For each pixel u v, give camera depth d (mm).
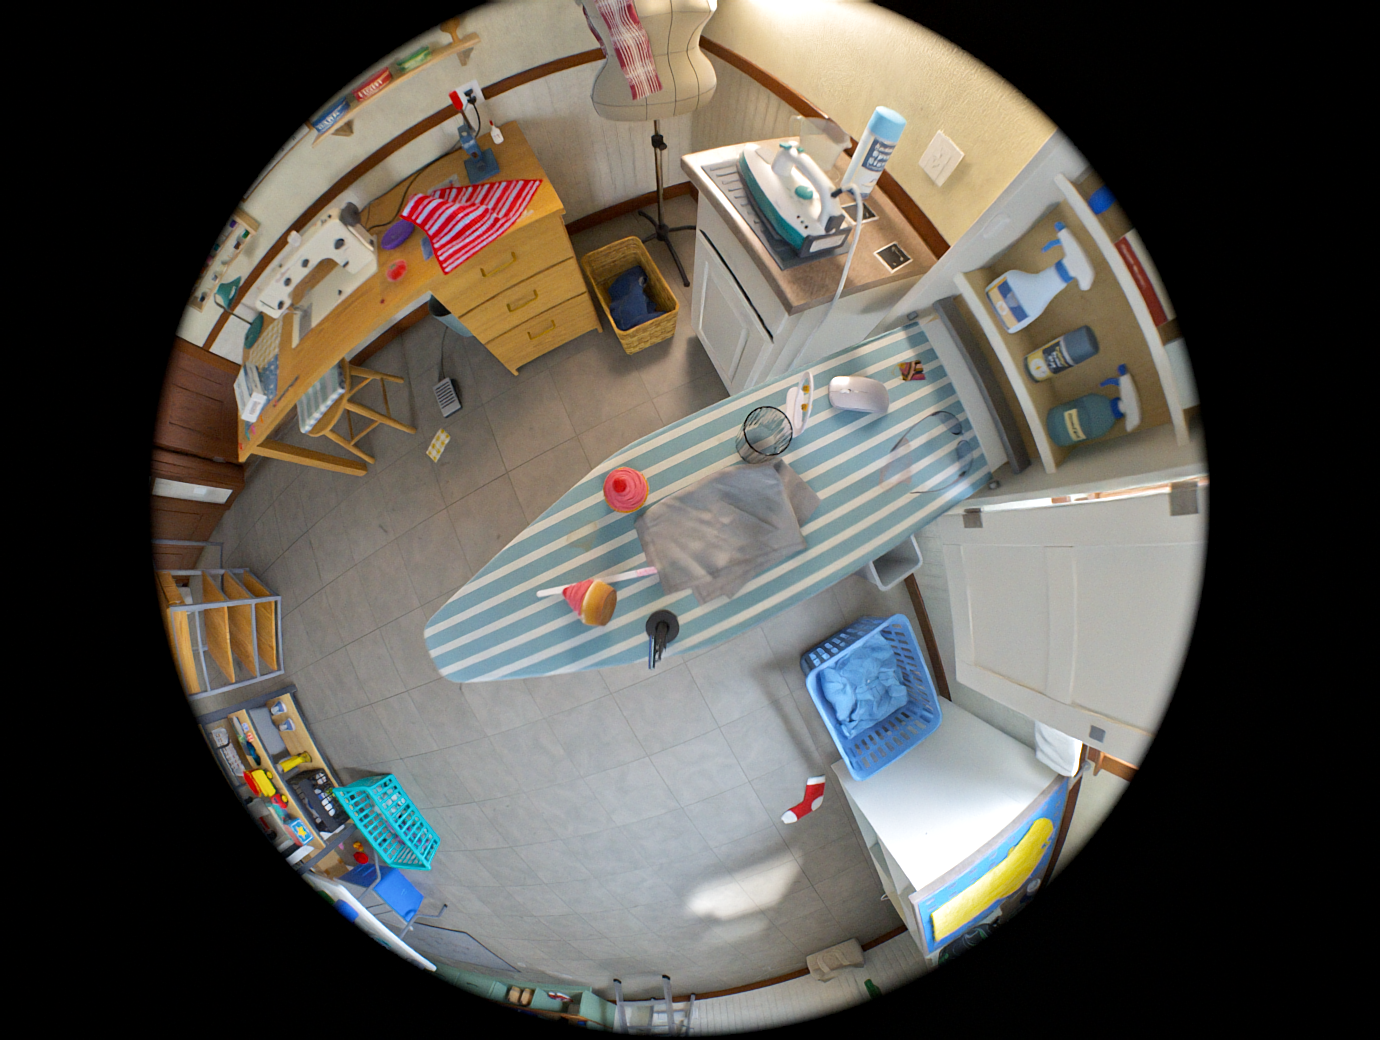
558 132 990
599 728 1450
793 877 1385
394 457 1521
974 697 1176
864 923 1332
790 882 1382
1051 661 441
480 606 612
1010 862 524
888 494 627
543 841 1401
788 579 617
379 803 1151
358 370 1223
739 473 591
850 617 1484
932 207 570
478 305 1016
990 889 516
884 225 650
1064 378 473
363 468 1489
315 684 1437
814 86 568
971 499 672
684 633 611
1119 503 291
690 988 1273
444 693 1453
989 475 630
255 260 590
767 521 614
